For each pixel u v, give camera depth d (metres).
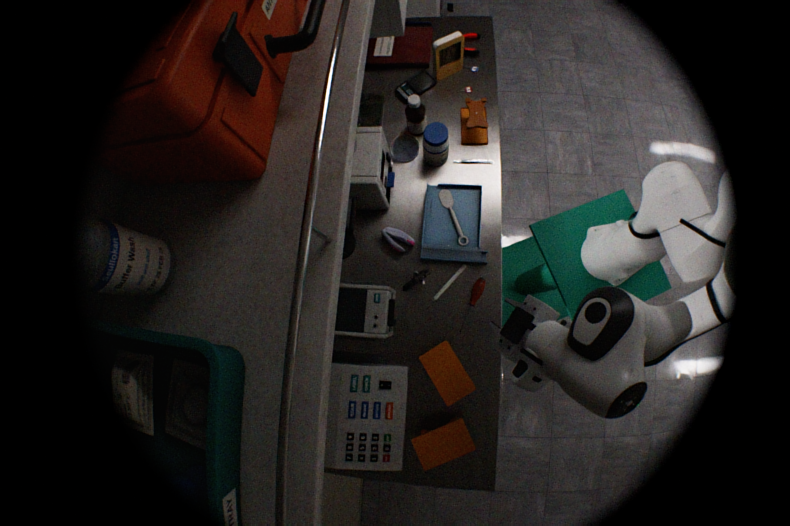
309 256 0.253
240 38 0.199
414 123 0.797
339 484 1.116
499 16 2.037
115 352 0.239
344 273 0.795
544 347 0.454
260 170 0.266
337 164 0.268
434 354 0.665
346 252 0.796
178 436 0.221
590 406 0.366
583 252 0.827
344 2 0.250
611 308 0.371
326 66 0.295
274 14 0.256
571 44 1.922
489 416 0.683
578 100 1.821
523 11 2.029
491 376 0.702
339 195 0.261
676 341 0.382
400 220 0.809
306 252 0.204
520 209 1.713
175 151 0.210
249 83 0.217
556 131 1.791
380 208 0.802
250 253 0.259
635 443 1.373
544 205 1.702
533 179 1.742
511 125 1.832
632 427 1.395
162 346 0.248
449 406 0.698
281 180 0.271
